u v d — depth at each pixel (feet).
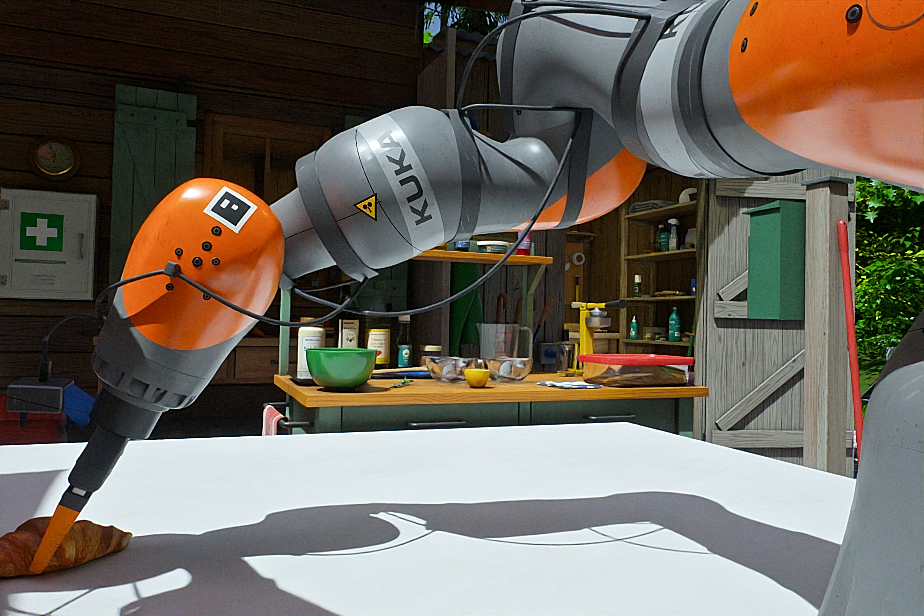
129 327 1.950
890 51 1.003
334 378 4.712
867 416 1.255
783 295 7.457
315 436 4.366
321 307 11.265
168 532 2.396
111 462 1.960
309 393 4.674
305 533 2.419
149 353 1.949
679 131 1.691
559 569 2.124
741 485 3.292
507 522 2.605
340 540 2.352
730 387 14.033
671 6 1.769
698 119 1.596
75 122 9.983
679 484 3.284
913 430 1.105
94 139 10.070
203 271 1.931
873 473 1.193
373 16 11.650
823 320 7.327
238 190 2.011
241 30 10.857
